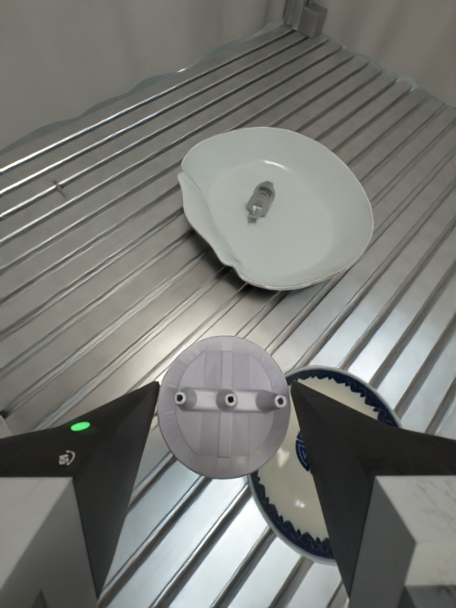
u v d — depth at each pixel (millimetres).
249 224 332
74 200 335
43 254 300
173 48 428
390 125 445
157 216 333
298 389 100
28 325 267
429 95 1807
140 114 405
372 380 286
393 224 360
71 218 321
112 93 411
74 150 365
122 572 210
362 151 420
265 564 210
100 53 364
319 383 252
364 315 303
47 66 329
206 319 286
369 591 51
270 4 517
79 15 323
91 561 55
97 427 68
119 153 373
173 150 381
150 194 346
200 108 424
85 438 63
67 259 305
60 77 345
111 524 65
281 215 342
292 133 355
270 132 357
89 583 55
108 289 290
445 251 349
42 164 351
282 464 230
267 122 422
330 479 69
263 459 100
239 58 496
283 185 363
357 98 468
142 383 266
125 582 200
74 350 262
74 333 268
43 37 309
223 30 480
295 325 304
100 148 370
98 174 352
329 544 199
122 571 210
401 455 57
